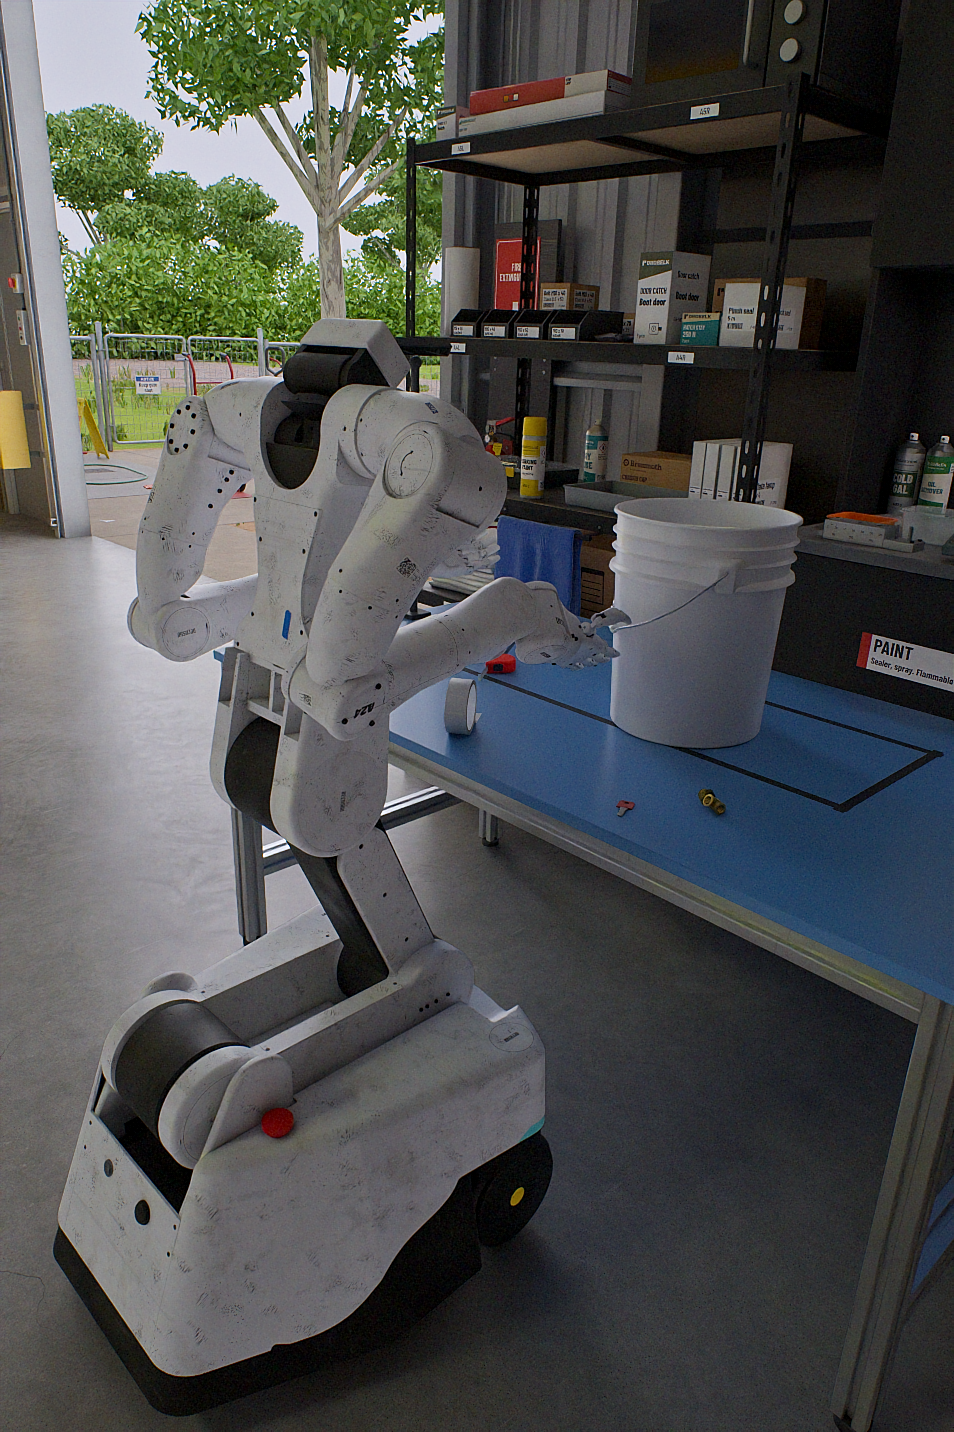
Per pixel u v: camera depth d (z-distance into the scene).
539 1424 1.304
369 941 1.431
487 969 2.245
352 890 1.360
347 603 1.025
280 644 1.226
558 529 2.571
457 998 1.538
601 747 1.632
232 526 7.242
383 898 1.407
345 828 1.271
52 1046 1.955
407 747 1.642
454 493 1.004
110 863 2.630
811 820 1.404
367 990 1.432
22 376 6.807
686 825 1.375
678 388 3.095
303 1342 1.286
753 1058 1.994
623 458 2.810
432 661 1.186
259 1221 1.234
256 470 1.221
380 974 1.488
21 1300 1.444
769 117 2.186
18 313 6.183
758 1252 1.565
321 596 1.051
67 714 3.626
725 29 2.093
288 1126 1.249
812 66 1.991
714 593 1.531
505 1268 1.522
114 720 3.587
